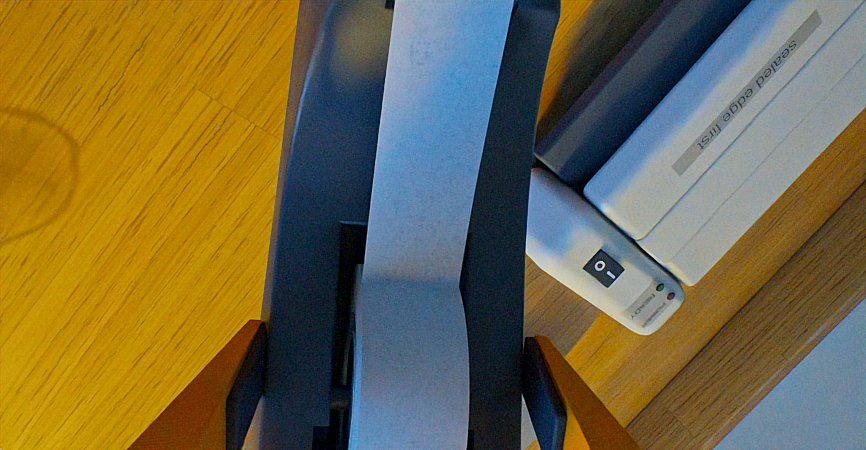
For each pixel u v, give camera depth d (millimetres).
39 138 282
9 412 344
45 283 317
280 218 144
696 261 422
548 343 148
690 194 384
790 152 405
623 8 379
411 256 137
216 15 287
